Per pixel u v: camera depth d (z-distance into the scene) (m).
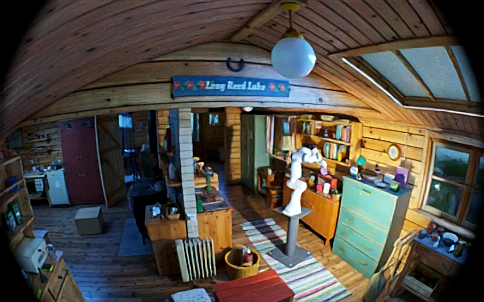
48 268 0.978
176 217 2.257
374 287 1.594
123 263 2.410
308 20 0.910
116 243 2.843
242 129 5.427
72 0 0.298
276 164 4.935
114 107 1.192
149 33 0.784
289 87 1.574
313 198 3.068
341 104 1.785
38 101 0.820
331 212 2.700
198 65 1.322
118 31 0.622
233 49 1.376
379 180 2.185
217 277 2.346
